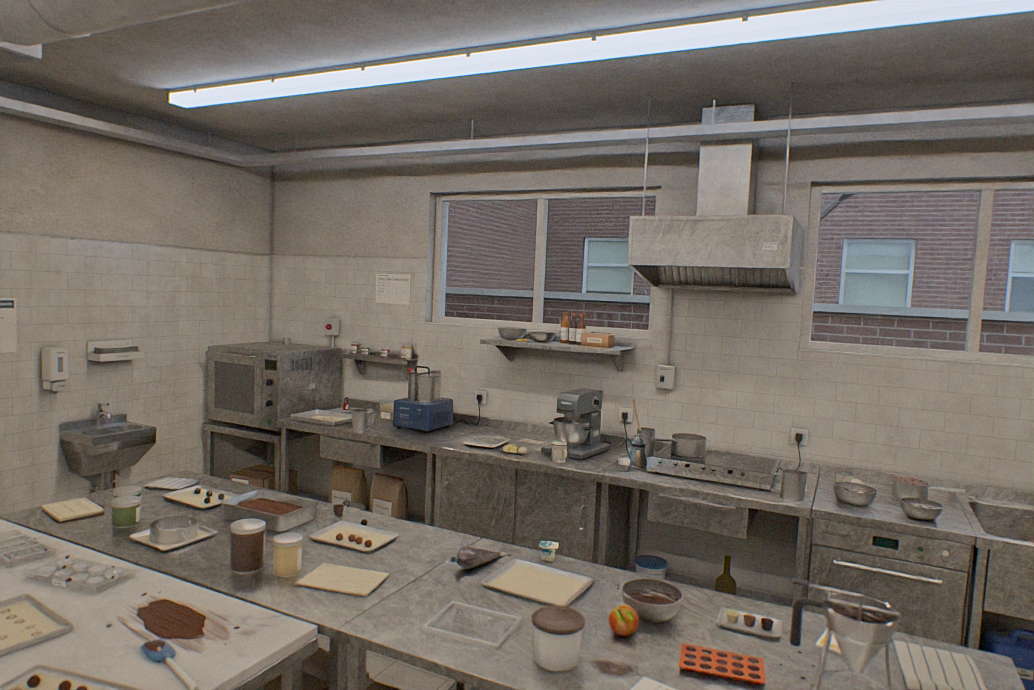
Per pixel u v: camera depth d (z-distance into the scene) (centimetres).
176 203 457.0
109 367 423.3
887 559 292.2
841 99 331.3
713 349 387.1
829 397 361.5
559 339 426.8
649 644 178.9
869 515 296.9
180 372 468.6
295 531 248.6
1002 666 175.1
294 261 523.4
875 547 293.7
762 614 198.8
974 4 205.7
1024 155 319.6
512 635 180.6
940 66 279.9
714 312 385.8
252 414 462.3
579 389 399.9
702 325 389.1
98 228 411.4
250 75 334.4
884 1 216.1
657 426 403.7
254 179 514.0
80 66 331.1
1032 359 328.9
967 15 213.6
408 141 472.3
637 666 168.1
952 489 313.6
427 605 195.4
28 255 377.2
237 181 500.2
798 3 226.9
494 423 450.3
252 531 211.3
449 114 393.7
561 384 429.7
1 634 168.7
